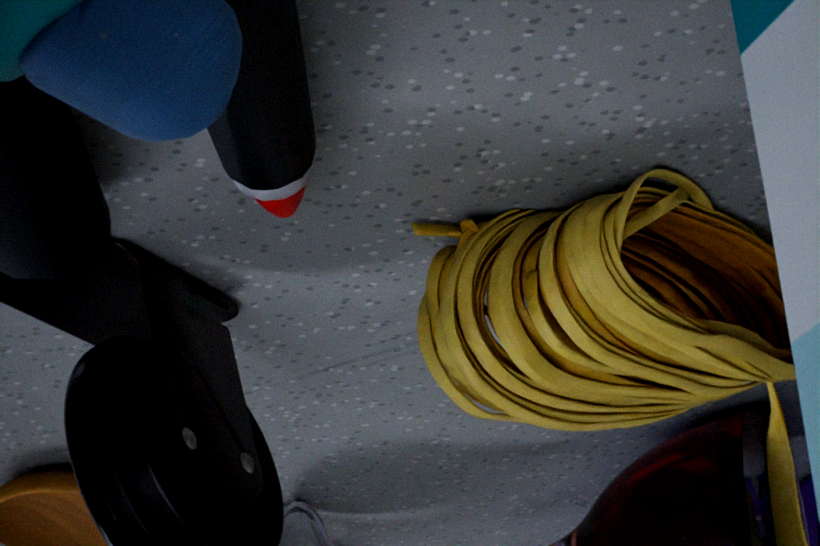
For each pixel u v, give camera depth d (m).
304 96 0.338
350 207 0.408
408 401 0.512
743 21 0.210
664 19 0.351
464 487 0.580
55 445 0.520
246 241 0.418
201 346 0.419
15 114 0.323
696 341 0.397
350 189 0.401
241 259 0.426
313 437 0.531
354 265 0.434
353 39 0.348
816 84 0.196
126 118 0.200
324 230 0.417
